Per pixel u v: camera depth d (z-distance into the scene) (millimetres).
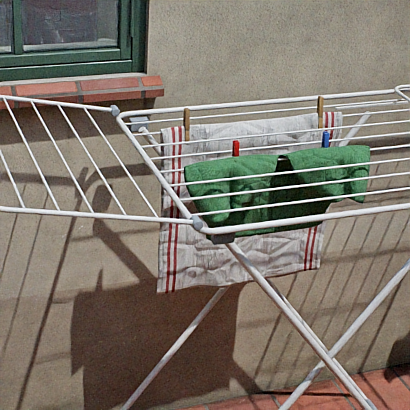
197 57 2145
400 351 2851
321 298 2634
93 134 2145
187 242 2171
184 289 2236
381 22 2273
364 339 2772
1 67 2024
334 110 2347
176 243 2158
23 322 2321
